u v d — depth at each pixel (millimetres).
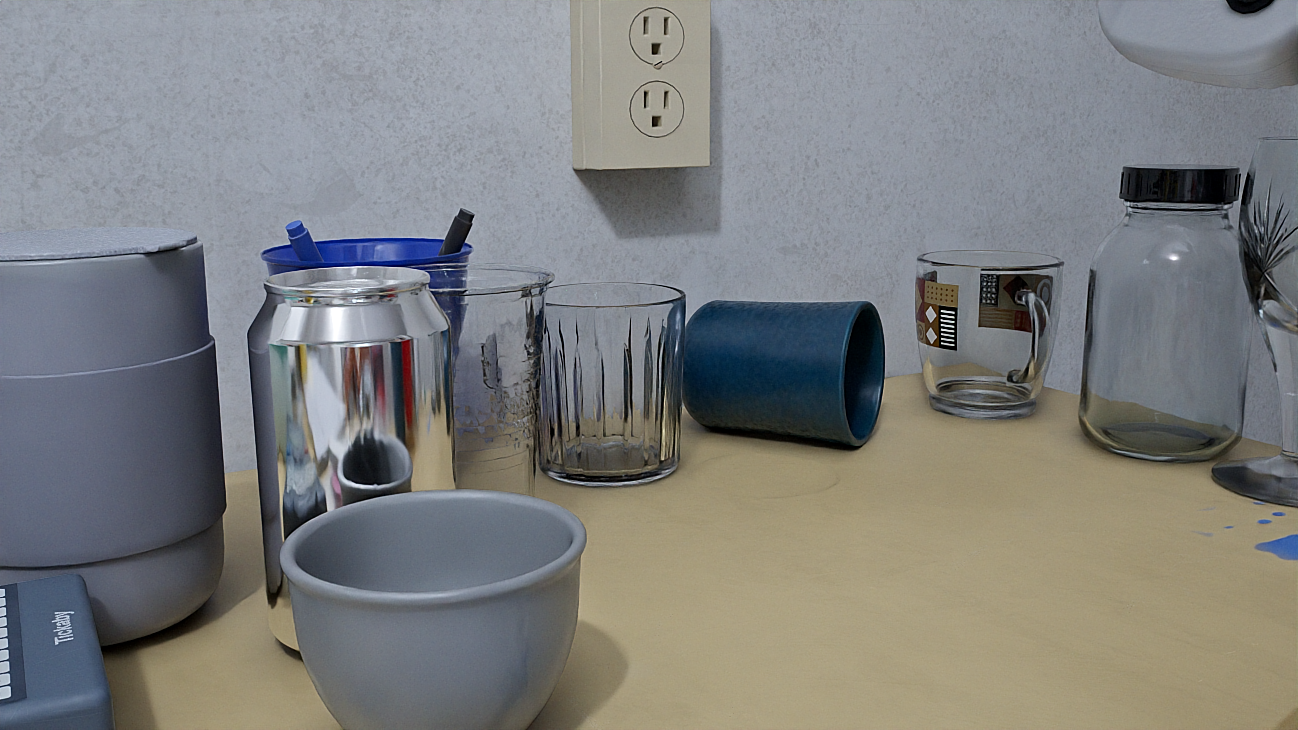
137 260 378
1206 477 587
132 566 392
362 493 374
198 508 409
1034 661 394
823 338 615
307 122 600
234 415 608
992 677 383
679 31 653
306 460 371
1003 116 828
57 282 365
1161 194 593
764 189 741
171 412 393
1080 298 898
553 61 658
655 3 642
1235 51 73
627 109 646
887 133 781
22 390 367
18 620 339
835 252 777
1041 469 602
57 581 368
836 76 753
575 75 658
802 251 764
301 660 398
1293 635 412
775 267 756
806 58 739
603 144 642
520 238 668
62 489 376
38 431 371
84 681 303
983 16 803
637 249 705
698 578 465
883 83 772
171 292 391
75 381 371
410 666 301
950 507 545
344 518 358
